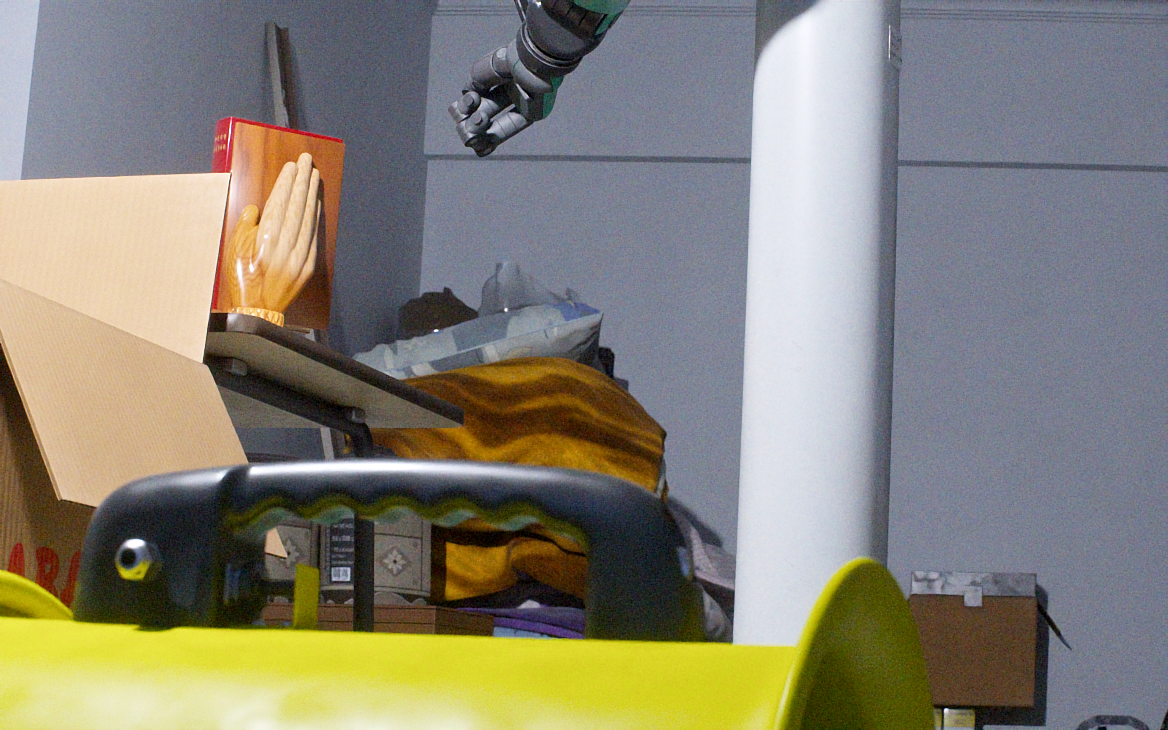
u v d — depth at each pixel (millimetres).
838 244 1963
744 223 6925
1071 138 6769
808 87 1988
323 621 4409
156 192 2178
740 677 900
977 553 6672
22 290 1802
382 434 5061
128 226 2176
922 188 6871
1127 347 6712
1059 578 6629
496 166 7055
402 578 4898
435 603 5456
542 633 5236
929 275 6825
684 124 6931
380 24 6454
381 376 2434
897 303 6824
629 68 6982
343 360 2347
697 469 6822
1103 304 6742
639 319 6919
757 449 1960
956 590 6421
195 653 972
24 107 3987
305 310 2570
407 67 6788
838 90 1985
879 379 1965
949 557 6681
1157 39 6784
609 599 975
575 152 6961
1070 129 6774
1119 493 6645
